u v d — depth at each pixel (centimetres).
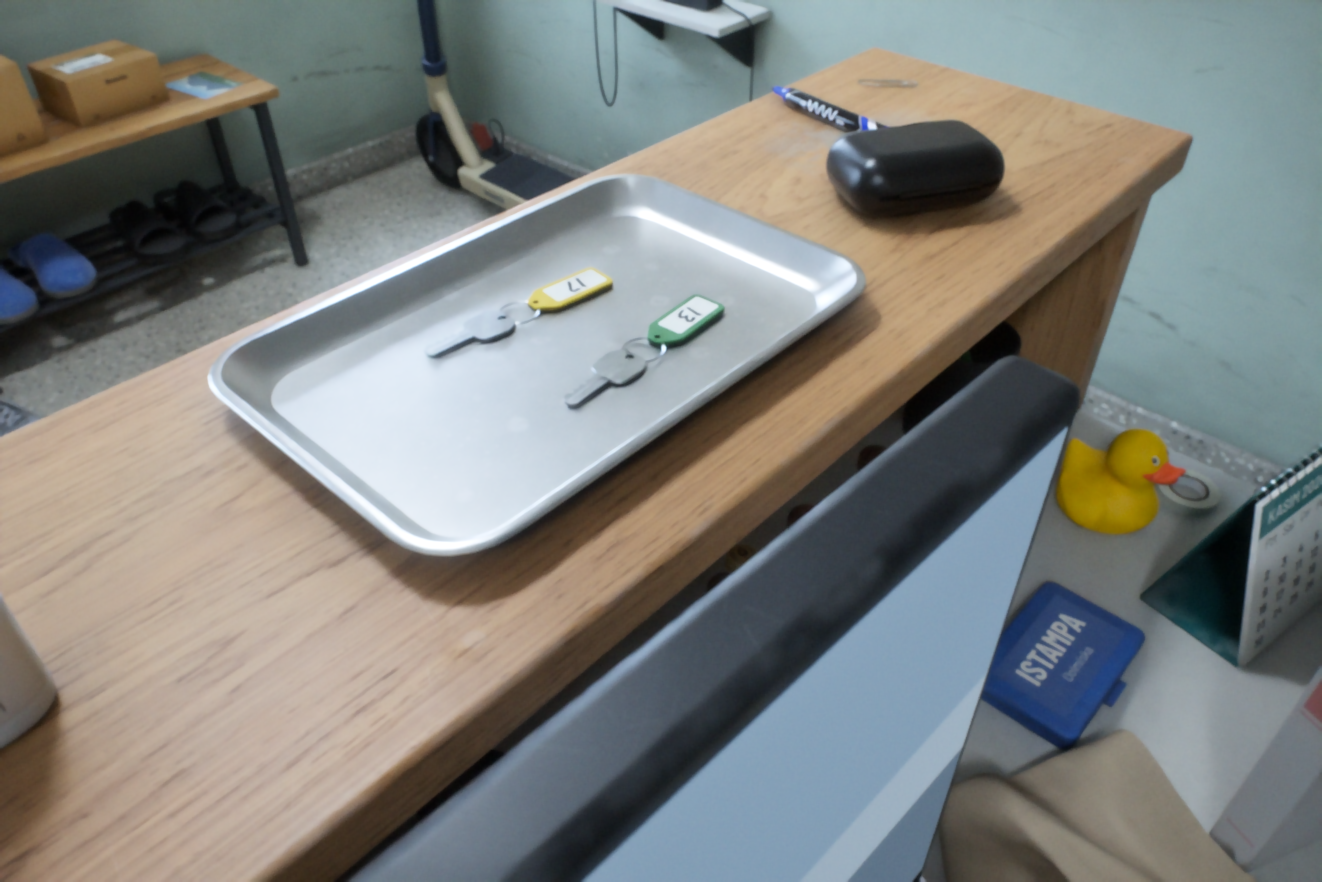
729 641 19.7
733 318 53.4
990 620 30.1
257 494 43.2
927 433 24.6
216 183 262.3
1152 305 184.3
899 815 33.3
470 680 35.8
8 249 227.8
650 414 47.1
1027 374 26.5
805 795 24.2
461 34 286.4
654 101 246.6
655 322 52.4
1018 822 54.0
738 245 58.8
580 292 54.7
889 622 22.8
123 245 234.2
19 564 40.0
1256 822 54.1
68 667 36.2
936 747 32.7
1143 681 65.9
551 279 56.5
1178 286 179.4
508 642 37.1
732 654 19.4
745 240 58.6
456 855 16.3
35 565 40.0
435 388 48.6
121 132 207.2
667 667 19.2
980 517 24.3
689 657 19.4
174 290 244.3
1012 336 80.1
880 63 84.1
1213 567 73.6
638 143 257.6
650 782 17.6
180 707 34.9
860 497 22.9
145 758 33.3
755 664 19.3
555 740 17.9
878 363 50.8
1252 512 74.7
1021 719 62.9
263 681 35.7
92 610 38.2
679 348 51.3
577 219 61.1
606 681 19.0
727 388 49.2
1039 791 58.9
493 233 57.5
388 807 33.4
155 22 234.4
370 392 48.3
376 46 279.6
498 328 52.1
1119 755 59.5
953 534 23.3
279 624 37.7
